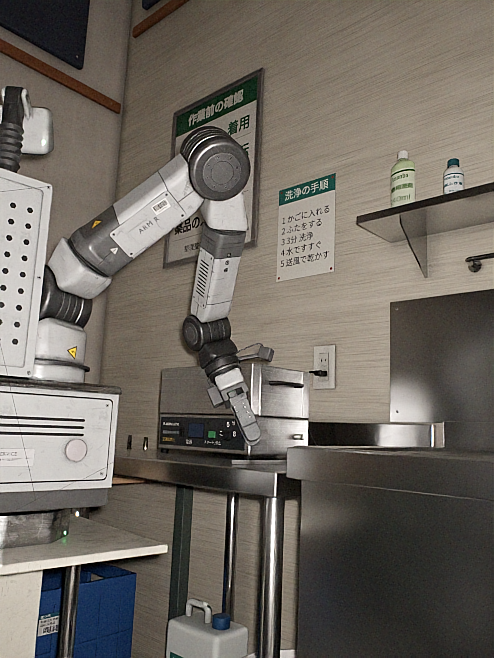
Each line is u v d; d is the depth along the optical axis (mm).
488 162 1334
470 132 1376
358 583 749
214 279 994
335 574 774
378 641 719
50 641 1475
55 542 837
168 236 2103
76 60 2286
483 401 1251
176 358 1979
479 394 1259
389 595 718
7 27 2085
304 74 1778
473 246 1327
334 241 1597
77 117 2302
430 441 1297
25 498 801
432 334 1354
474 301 1299
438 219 1300
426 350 1358
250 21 1993
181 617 1405
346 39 1685
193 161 858
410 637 692
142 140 2336
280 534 885
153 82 2348
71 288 903
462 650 650
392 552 724
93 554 775
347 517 775
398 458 732
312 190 1681
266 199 1805
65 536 884
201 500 1791
